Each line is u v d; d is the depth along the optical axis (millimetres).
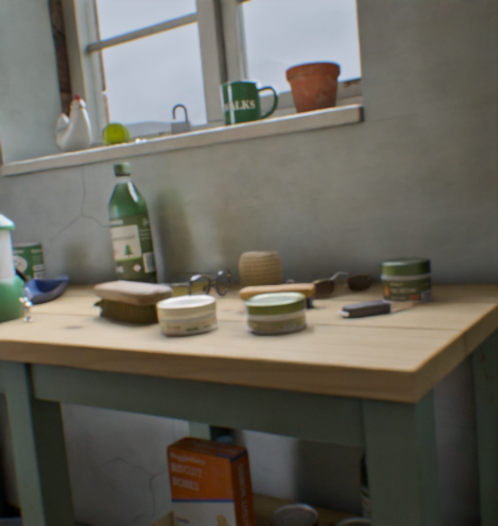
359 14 1061
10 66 1650
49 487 955
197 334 802
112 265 1466
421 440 611
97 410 1565
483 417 975
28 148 1694
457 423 1065
